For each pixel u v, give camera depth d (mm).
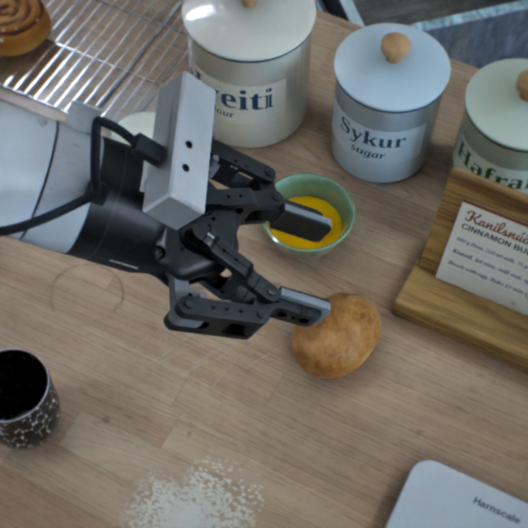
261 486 935
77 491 931
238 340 1016
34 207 557
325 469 945
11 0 1185
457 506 910
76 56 1218
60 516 919
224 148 655
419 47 1042
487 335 993
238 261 609
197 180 540
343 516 922
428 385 992
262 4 1041
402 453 955
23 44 1173
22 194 553
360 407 979
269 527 916
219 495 931
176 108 556
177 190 526
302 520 919
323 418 973
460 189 971
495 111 999
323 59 1220
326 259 1069
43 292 1043
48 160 556
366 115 1030
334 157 1135
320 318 643
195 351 1009
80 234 572
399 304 1013
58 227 567
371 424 970
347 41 1053
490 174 1036
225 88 1063
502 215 966
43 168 554
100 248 581
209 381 992
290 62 1046
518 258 985
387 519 921
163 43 1231
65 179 558
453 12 1865
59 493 930
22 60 1214
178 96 560
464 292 1033
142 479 938
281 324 1027
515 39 1459
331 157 1141
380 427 968
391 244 1080
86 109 578
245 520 919
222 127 1123
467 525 901
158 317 1029
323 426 968
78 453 951
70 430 963
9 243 1075
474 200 971
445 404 982
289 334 1021
